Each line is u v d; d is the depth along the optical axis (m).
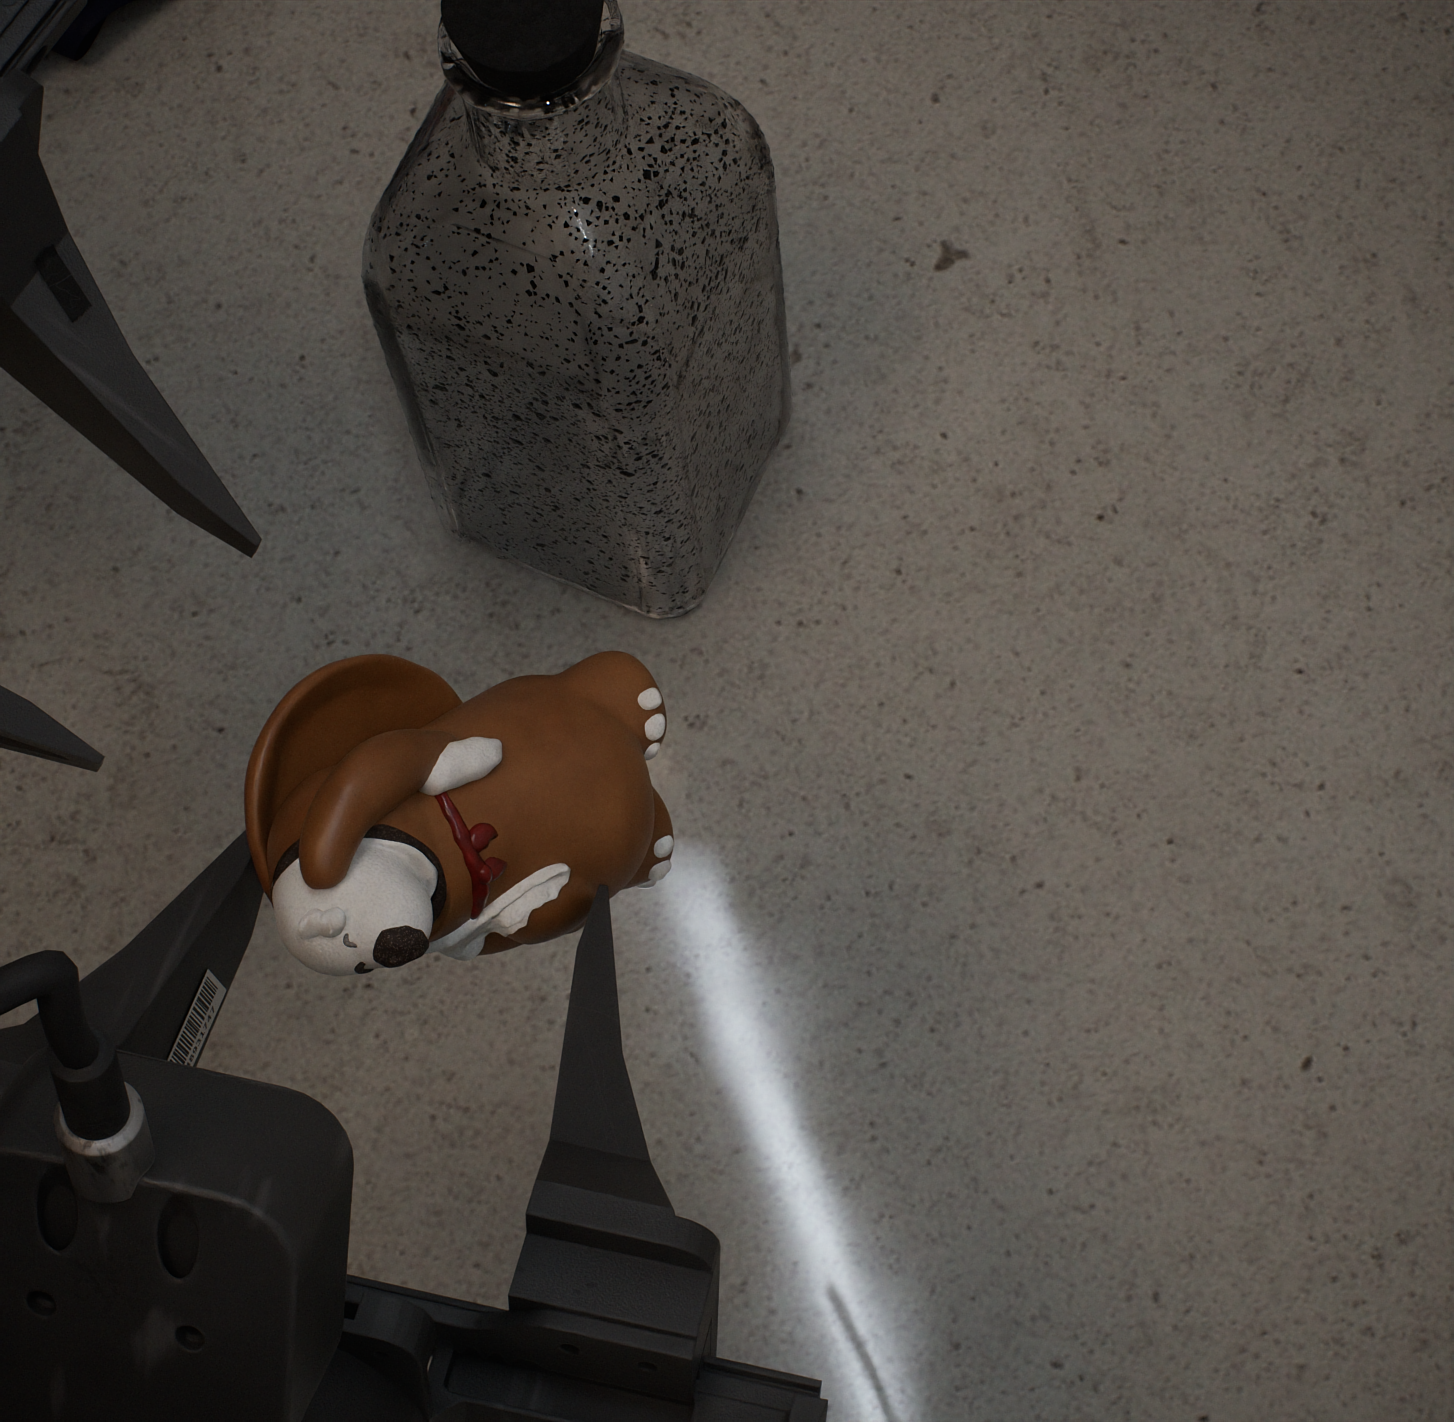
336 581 0.803
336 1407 0.457
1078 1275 0.729
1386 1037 0.745
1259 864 0.762
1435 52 0.841
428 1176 0.746
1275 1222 0.731
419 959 0.766
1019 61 0.847
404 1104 0.753
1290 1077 0.743
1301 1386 0.717
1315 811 0.766
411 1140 0.749
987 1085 0.746
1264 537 0.793
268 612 0.801
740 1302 0.731
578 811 0.529
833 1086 0.748
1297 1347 0.720
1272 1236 0.729
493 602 0.799
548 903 0.529
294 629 0.799
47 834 0.783
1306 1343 0.720
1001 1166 0.739
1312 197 0.827
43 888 0.778
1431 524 0.792
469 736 0.529
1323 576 0.788
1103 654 0.784
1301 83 0.840
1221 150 0.834
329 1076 0.756
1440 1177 0.732
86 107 0.859
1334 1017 0.747
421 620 0.798
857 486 0.804
